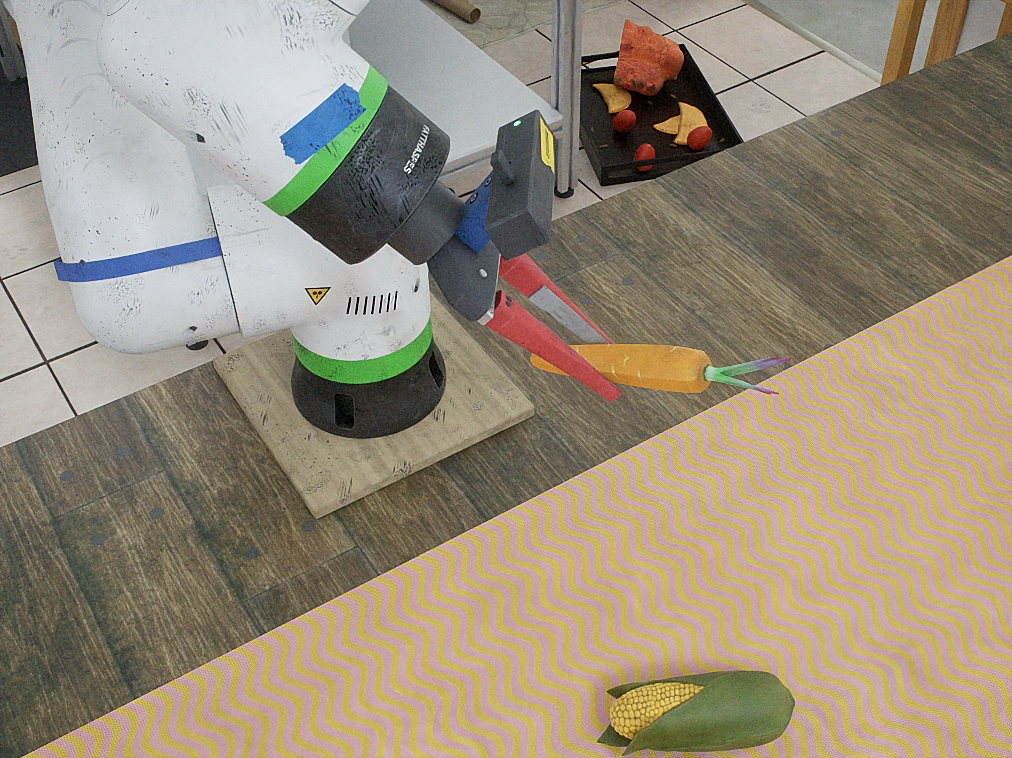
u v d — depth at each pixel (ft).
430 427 3.903
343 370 3.713
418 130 2.326
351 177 2.258
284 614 3.465
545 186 2.364
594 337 2.725
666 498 3.732
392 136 2.280
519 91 9.112
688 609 3.446
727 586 3.498
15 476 3.852
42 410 7.935
